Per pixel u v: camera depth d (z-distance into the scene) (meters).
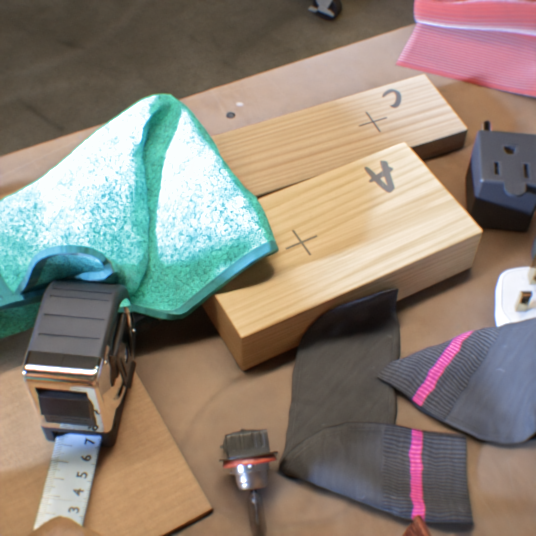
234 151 0.639
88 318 0.480
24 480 0.507
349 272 0.553
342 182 0.597
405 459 0.516
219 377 0.552
